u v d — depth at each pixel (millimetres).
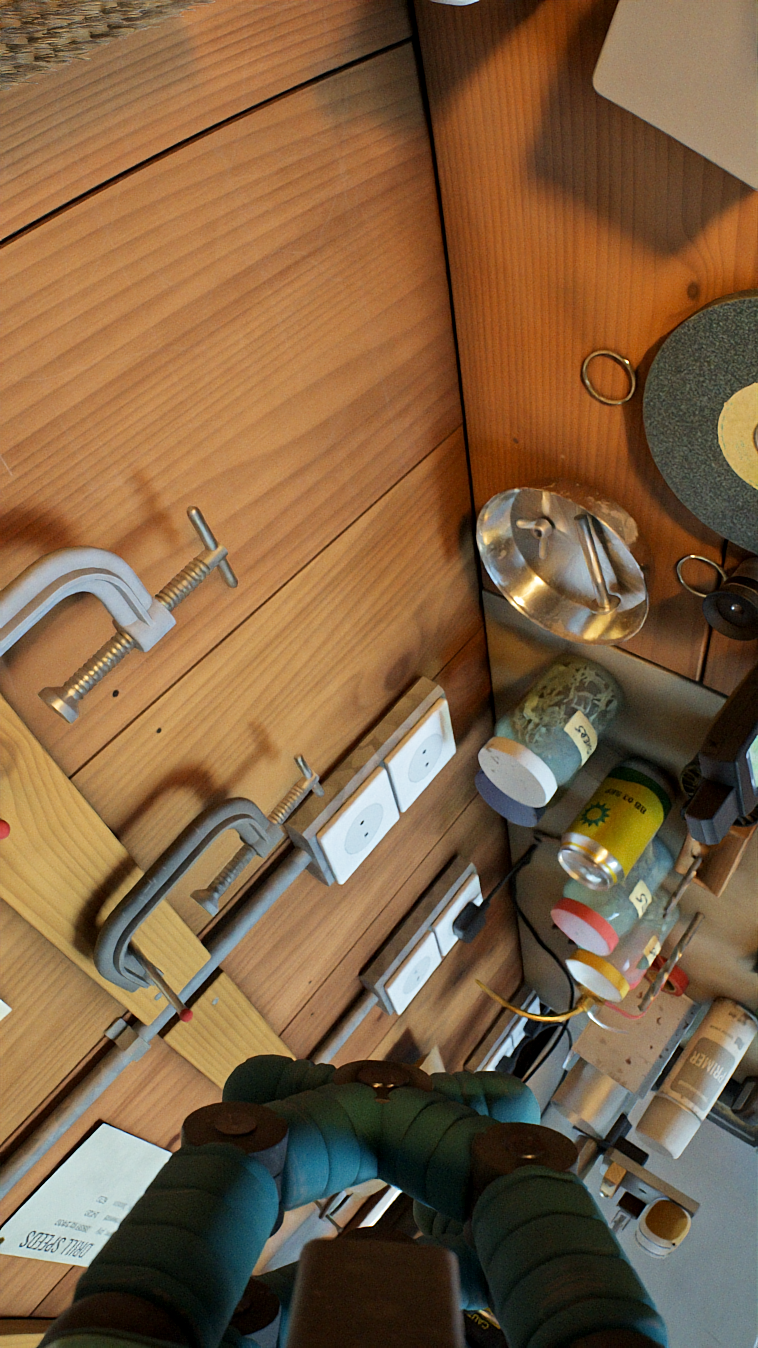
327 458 582
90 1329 85
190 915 683
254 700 631
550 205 503
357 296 540
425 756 798
